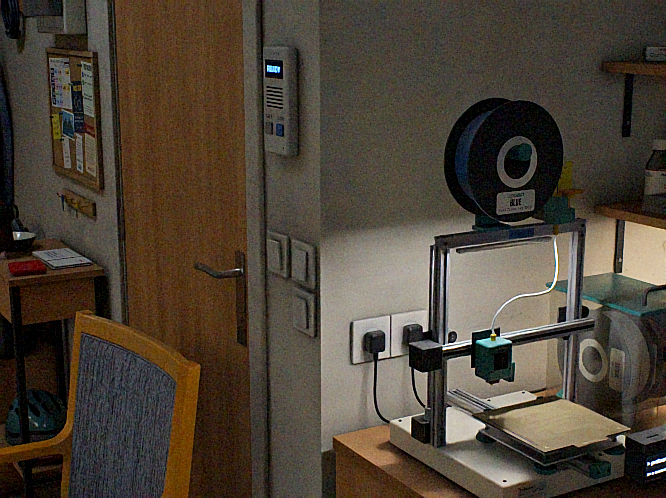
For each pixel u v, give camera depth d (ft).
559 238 7.413
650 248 7.890
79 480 8.186
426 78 6.603
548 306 7.482
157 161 8.674
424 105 6.633
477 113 5.810
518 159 5.698
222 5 7.283
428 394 6.096
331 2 6.171
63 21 9.723
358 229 6.559
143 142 8.905
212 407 8.247
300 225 6.635
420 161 6.697
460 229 6.959
